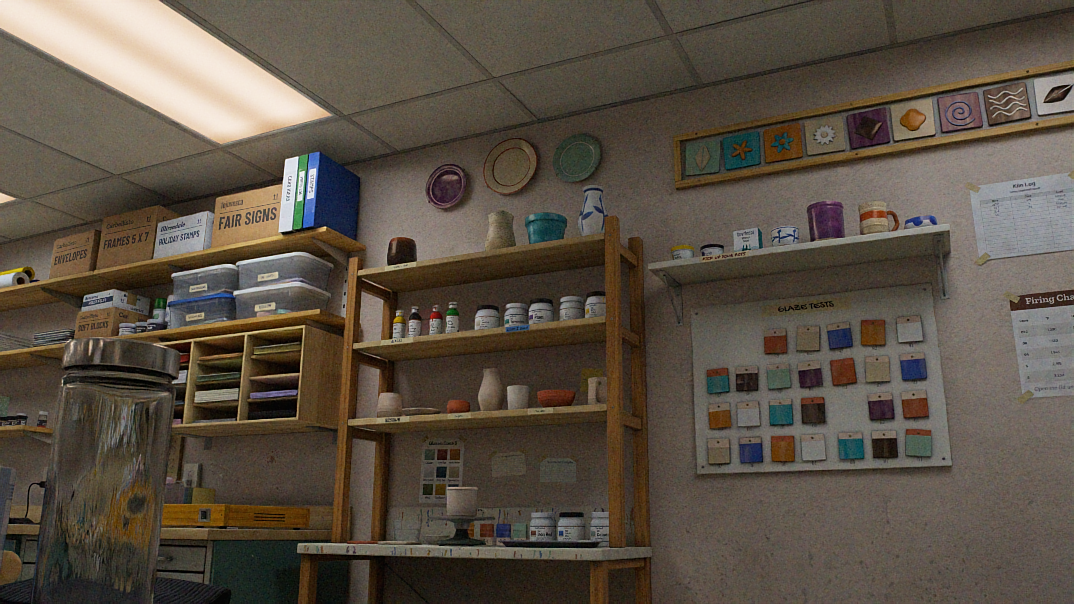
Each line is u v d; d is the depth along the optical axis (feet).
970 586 7.072
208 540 8.073
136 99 9.623
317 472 10.345
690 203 9.054
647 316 8.957
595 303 8.529
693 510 8.256
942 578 7.180
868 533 7.523
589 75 9.105
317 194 10.248
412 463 9.783
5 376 13.587
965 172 7.900
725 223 8.827
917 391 7.562
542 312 8.787
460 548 7.737
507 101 9.663
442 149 10.709
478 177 10.357
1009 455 7.182
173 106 9.790
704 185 9.013
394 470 9.867
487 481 9.307
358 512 9.944
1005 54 7.991
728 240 8.768
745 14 8.005
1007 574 6.974
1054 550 6.867
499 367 9.588
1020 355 7.324
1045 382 7.189
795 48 8.527
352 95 9.538
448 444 9.631
